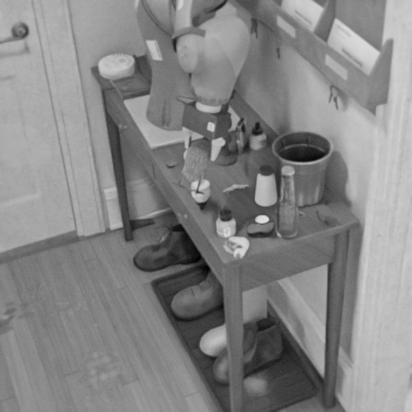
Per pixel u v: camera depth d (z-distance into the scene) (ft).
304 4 6.945
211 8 6.347
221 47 5.985
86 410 8.767
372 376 7.794
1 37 9.182
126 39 9.820
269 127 8.303
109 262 10.720
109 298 10.161
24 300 10.207
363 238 7.257
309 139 7.239
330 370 8.256
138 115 8.535
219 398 8.780
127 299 10.131
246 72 8.774
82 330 9.734
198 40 5.960
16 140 9.996
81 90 9.868
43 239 10.969
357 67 6.068
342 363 8.386
